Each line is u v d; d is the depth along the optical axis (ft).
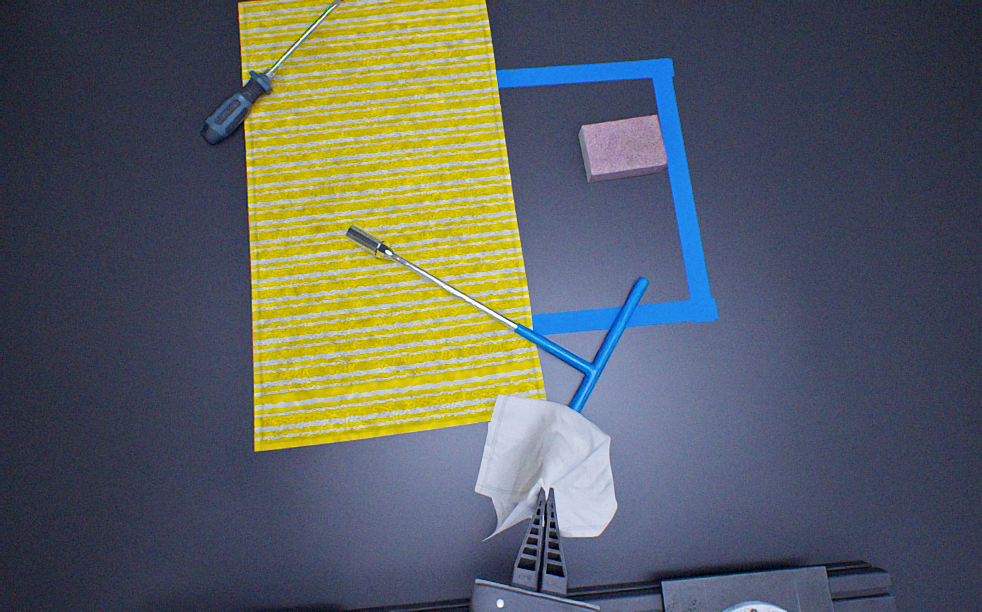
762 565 1.899
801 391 2.017
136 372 2.002
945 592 1.890
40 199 2.126
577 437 1.751
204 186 2.144
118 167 2.155
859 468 1.967
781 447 1.978
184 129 2.190
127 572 1.871
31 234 2.098
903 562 1.907
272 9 2.285
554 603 1.291
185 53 2.256
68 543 1.886
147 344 2.022
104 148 2.170
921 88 2.265
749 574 1.751
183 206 2.127
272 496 1.924
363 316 2.038
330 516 1.914
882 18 2.327
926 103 2.252
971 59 2.294
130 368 2.004
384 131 2.184
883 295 2.092
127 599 1.854
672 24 2.309
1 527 1.894
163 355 2.015
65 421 1.965
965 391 2.025
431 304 2.050
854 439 1.986
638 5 2.325
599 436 1.819
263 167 2.148
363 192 2.133
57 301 2.049
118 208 2.123
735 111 2.234
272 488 1.929
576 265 2.100
